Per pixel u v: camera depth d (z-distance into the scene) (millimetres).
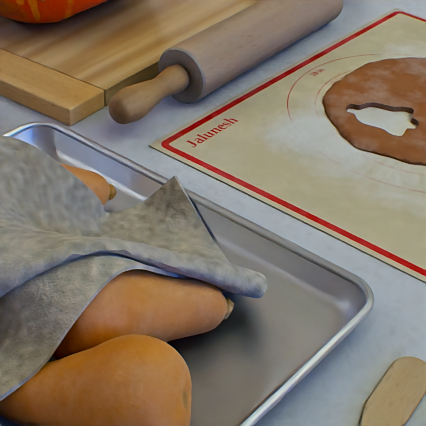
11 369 463
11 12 823
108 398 424
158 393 425
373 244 623
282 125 753
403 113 780
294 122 757
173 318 507
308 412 496
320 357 499
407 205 664
